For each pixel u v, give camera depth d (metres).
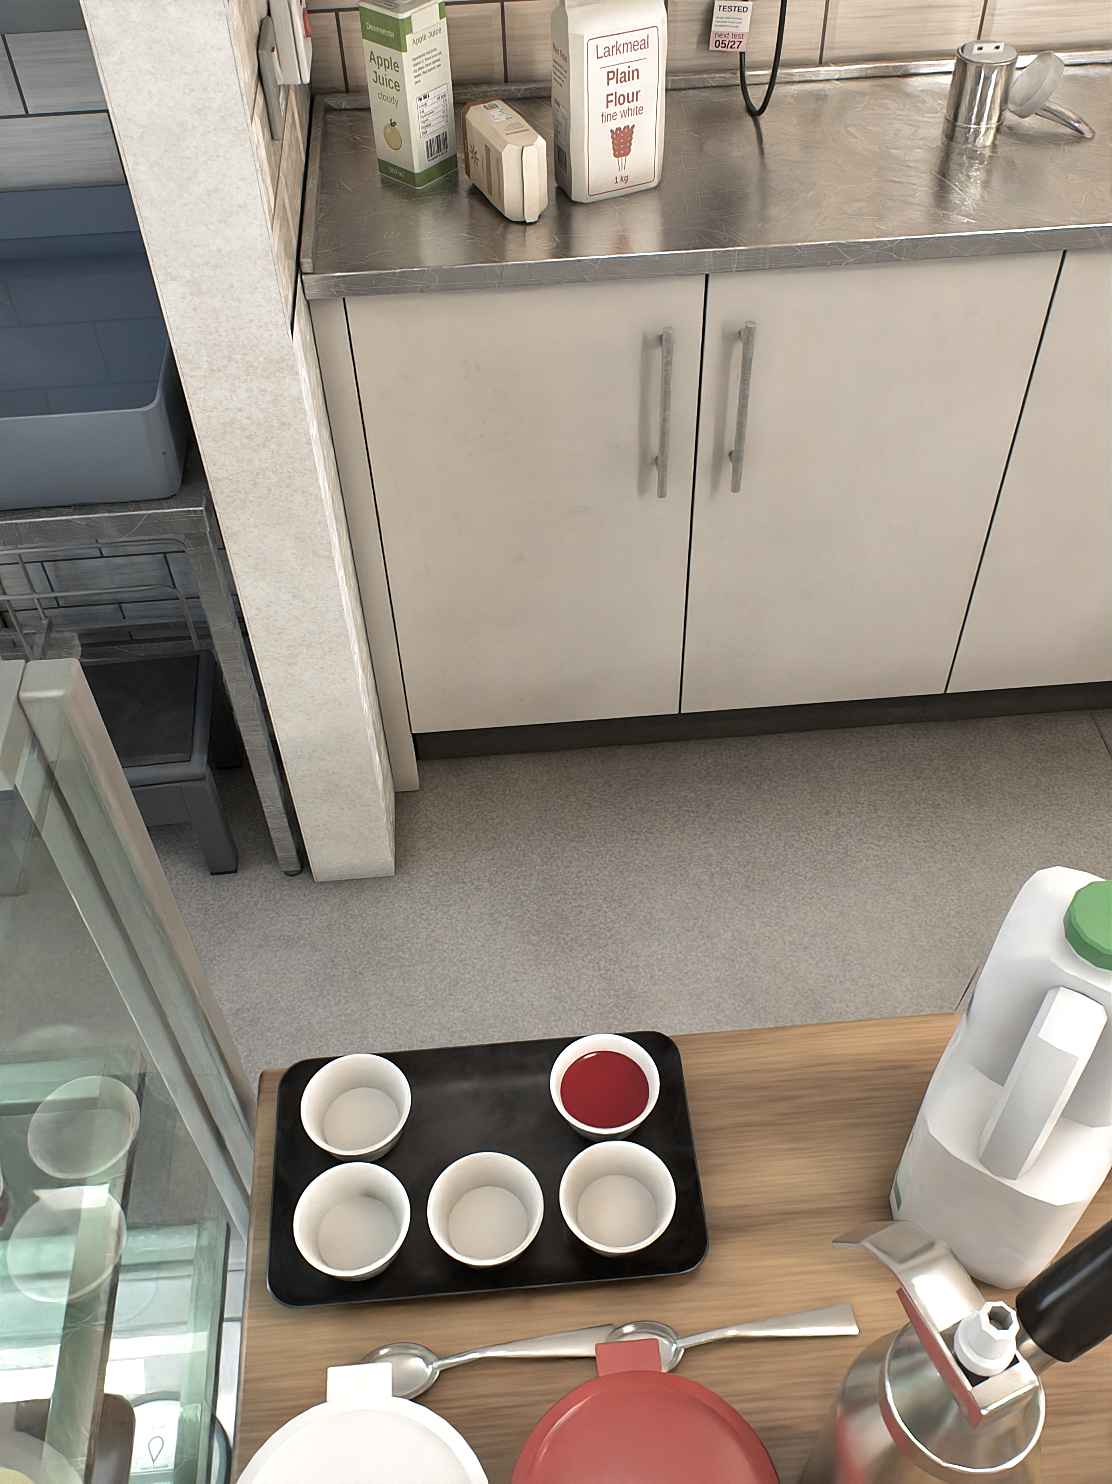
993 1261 0.696
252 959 1.961
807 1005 1.886
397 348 1.569
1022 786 2.134
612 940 1.966
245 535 1.552
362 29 1.498
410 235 1.523
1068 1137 0.635
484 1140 0.784
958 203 1.538
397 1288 0.725
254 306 1.342
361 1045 1.864
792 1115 0.791
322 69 1.717
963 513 1.818
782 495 1.772
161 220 1.270
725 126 1.681
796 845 2.070
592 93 1.468
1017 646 2.017
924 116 1.685
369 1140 0.778
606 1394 0.624
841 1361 0.701
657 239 1.503
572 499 1.750
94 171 1.790
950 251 1.509
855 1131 0.783
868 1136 0.781
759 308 1.566
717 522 1.797
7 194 1.779
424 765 2.197
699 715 2.172
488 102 1.536
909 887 2.013
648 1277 0.714
